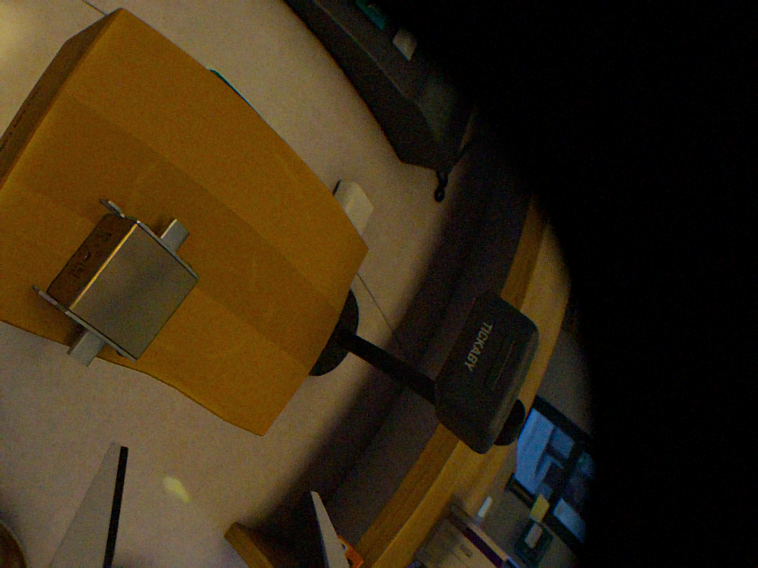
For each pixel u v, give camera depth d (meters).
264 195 0.227
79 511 0.093
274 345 0.284
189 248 0.232
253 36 0.237
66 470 0.379
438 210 0.380
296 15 0.230
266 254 0.248
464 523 0.330
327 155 0.308
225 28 0.230
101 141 0.189
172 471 0.419
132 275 0.195
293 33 0.240
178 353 0.265
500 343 0.152
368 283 0.393
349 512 0.519
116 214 0.196
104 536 0.089
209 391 0.286
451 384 0.171
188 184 0.213
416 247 0.394
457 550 0.330
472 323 0.165
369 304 0.408
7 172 0.185
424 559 0.400
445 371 0.176
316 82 0.269
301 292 0.270
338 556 0.094
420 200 0.364
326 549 0.095
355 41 0.213
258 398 0.302
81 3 0.201
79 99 0.174
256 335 0.275
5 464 0.357
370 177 0.332
